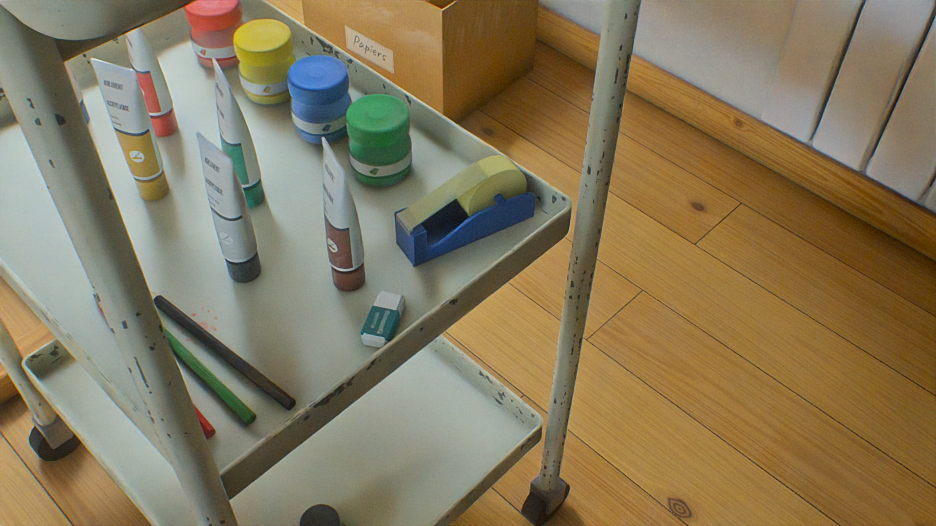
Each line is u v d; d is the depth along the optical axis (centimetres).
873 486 110.7
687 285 131.6
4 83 30.6
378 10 145.3
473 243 72.2
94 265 37.0
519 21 153.6
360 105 74.0
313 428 60.2
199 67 86.9
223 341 65.5
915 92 115.9
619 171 147.5
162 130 79.7
